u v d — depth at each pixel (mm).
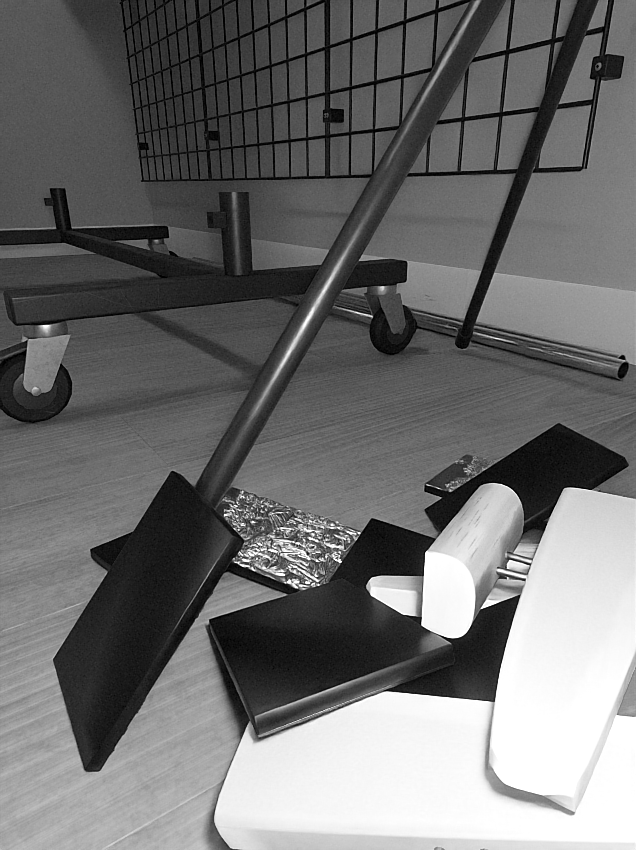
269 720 201
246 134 1582
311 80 1303
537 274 928
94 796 248
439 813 174
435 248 1096
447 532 242
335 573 356
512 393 715
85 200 2159
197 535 274
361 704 217
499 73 914
